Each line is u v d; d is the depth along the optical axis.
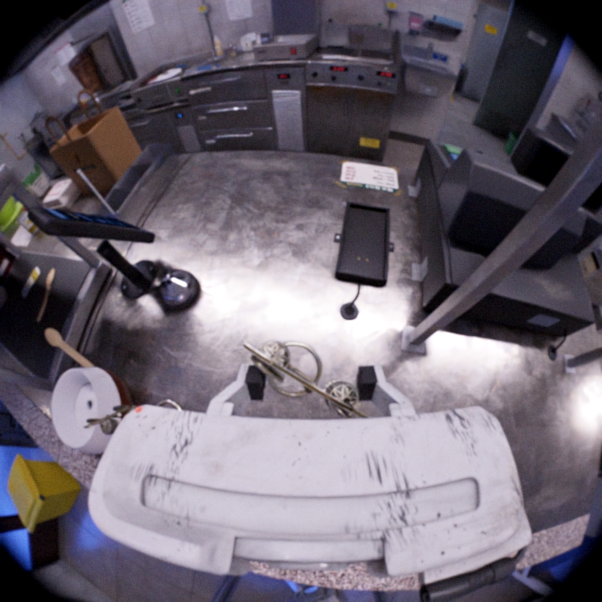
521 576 0.502
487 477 0.074
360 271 0.469
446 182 0.374
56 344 0.391
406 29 1.067
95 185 0.646
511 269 0.175
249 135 1.695
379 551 0.057
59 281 0.475
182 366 0.424
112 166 0.583
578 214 0.244
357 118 1.441
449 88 1.235
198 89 1.352
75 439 0.291
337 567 0.058
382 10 0.972
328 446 0.098
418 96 1.603
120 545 0.859
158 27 1.154
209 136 1.775
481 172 0.275
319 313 0.451
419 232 0.513
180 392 0.405
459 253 0.366
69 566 0.678
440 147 0.435
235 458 0.093
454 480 0.077
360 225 0.513
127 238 0.367
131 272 0.465
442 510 0.069
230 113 1.552
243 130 1.696
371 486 0.081
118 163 0.603
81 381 0.347
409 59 1.252
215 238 0.535
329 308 0.454
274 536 0.065
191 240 0.538
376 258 0.479
